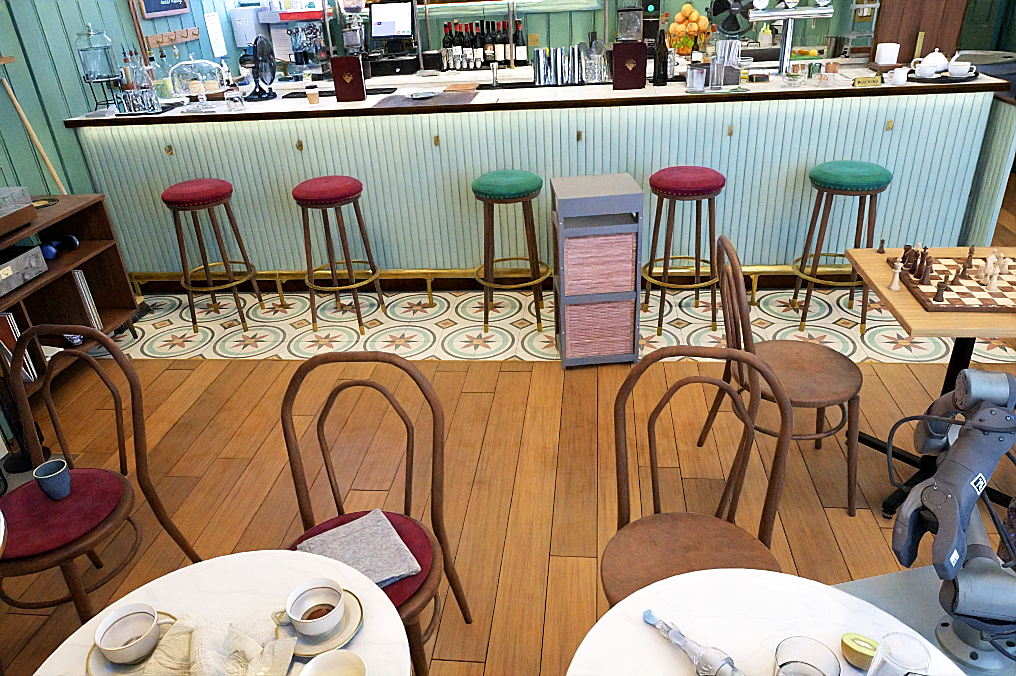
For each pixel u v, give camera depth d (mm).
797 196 3710
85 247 3564
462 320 3855
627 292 3160
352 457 2835
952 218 3673
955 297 2068
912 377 3107
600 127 3661
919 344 3352
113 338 3910
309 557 1325
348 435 2970
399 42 5600
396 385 3301
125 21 4415
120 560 2404
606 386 3190
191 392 3352
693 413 2964
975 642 1105
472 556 2327
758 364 1599
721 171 3695
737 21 5269
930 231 3716
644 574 1623
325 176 3680
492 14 5622
